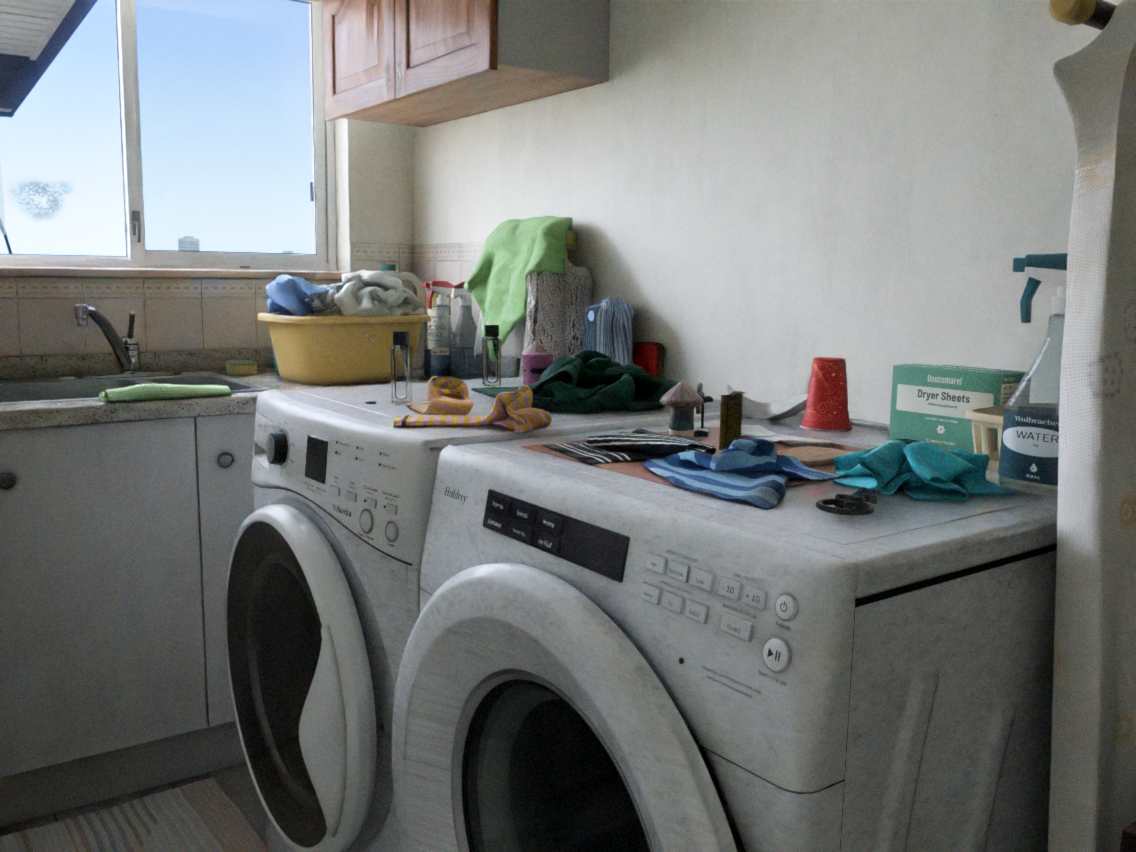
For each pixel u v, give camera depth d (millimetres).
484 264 2535
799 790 811
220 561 2276
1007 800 1004
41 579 2058
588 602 984
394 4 2436
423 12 2317
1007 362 1540
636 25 2190
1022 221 1503
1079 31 1412
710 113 2025
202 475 2227
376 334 2507
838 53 1756
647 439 1278
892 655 853
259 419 1853
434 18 2277
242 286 2816
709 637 894
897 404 1431
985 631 937
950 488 1080
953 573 902
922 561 860
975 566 922
